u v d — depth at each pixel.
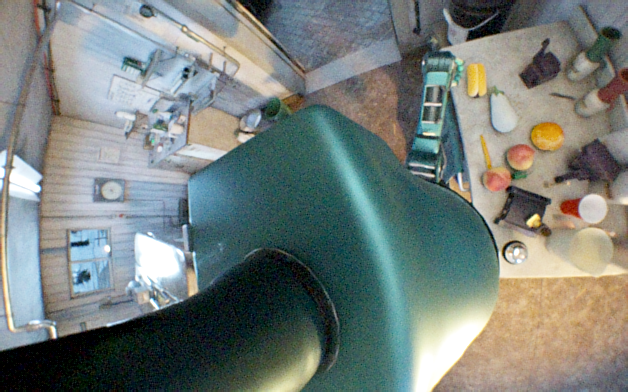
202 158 2.566
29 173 0.917
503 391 0.850
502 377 0.879
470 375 1.004
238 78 1.693
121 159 2.324
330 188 0.073
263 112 2.166
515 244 0.451
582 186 0.359
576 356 0.637
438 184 0.116
